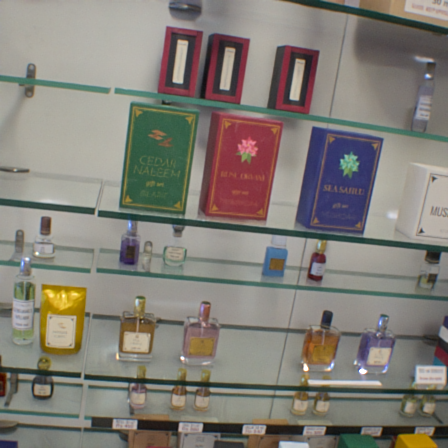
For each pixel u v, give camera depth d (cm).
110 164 109.6
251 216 93.8
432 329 130.9
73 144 107.5
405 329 129.8
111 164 109.6
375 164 92.6
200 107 108.9
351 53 109.9
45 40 101.4
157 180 88.5
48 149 107.1
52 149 107.2
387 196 119.6
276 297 122.6
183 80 96.9
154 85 106.6
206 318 100.7
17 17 99.5
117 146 108.8
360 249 122.2
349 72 111.0
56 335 96.1
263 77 109.0
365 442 111.5
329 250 121.3
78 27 101.6
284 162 114.4
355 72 111.1
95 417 110.7
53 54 102.3
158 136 86.7
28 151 106.7
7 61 101.5
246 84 108.9
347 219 94.5
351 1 107.5
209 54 97.8
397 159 117.6
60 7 100.2
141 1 101.9
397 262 124.5
